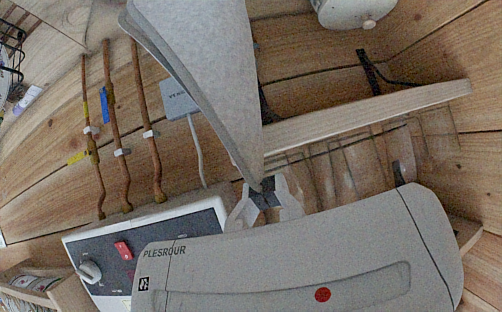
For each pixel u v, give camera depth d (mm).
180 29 125
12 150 375
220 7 127
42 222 410
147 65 398
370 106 187
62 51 290
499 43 97
